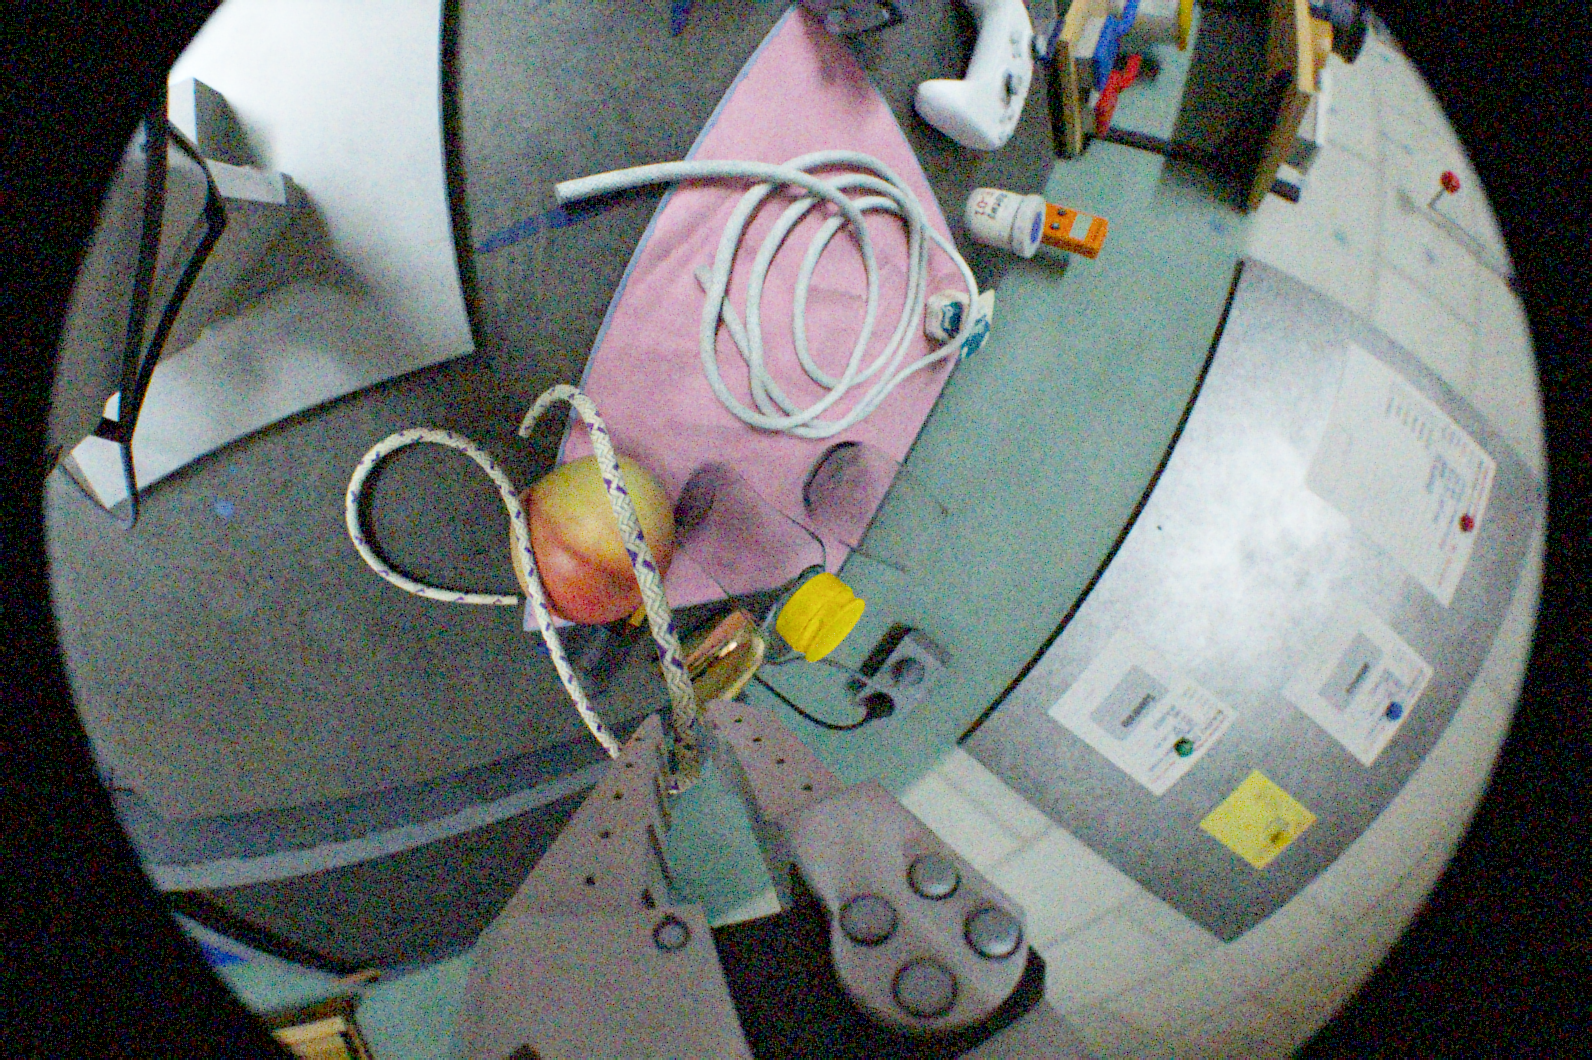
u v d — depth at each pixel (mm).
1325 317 198
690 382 212
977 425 499
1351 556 185
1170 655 318
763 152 156
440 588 155
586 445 185
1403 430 136
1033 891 360
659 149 127
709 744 88
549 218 115
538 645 226
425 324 97
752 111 138
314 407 81
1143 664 336
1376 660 142
